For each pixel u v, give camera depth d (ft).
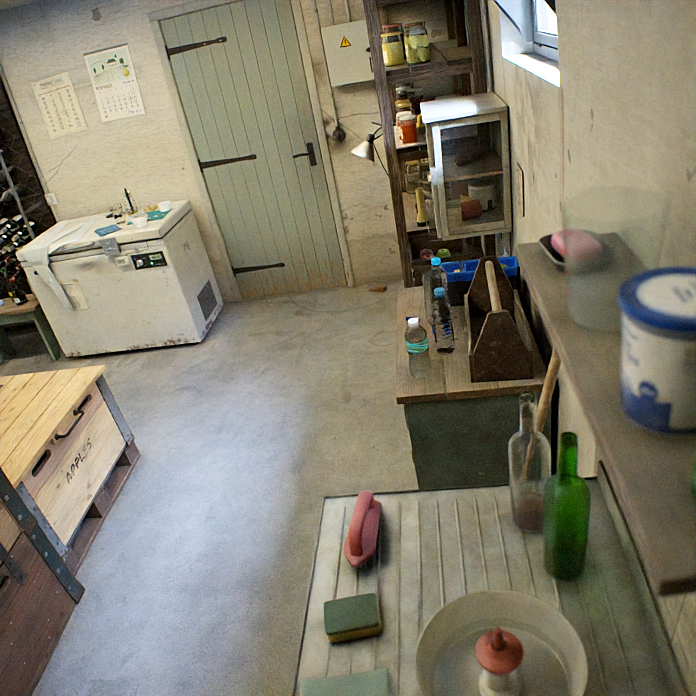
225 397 10.726
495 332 4.972
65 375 8.605
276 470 8.725
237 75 11.651
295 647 6.183
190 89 11.849
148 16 11.036
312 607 3.412
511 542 3.572
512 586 3.307
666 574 1.314
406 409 5.416
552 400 5.611
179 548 7.700
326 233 13.376
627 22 2.436
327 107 11.886
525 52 6.040
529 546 3.523
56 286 11.976
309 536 7.508
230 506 8.231
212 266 14.033
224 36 11.245
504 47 6.031
